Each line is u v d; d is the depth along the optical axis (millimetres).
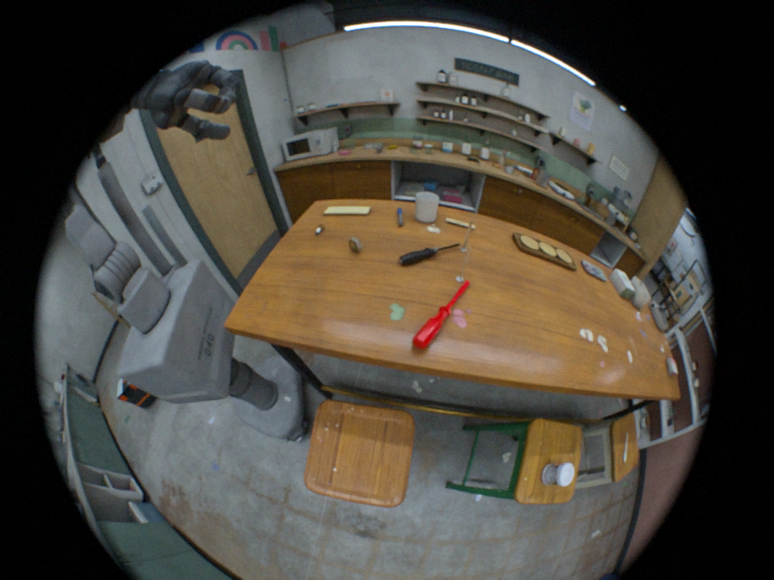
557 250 567
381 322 460
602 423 678
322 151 1413
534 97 559
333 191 1671
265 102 861
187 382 388
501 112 889
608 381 330
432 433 1158
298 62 644
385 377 1354
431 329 406
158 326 340
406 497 976
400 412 611
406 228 640
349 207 720
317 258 585
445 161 1195
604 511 532
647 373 298
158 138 303
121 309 237
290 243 642
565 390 359
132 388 969
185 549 495
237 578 559
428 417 1209
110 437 847
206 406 1274
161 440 1083
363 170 1440
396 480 511
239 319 493
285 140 1291
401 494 488
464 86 779
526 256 569
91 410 772
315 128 1440
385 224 658
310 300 504
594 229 1060
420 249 580
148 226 610
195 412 1244
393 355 420
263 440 1164
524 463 485
